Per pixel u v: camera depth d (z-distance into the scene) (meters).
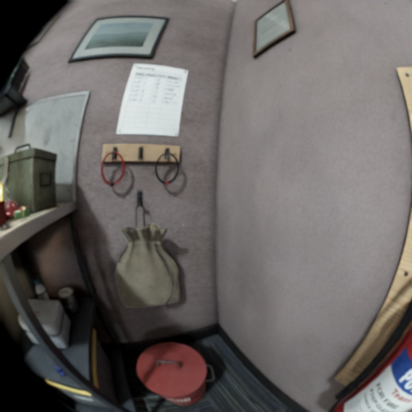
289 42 0.358
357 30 0.179
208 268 0.831
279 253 0.472
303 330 0.387
